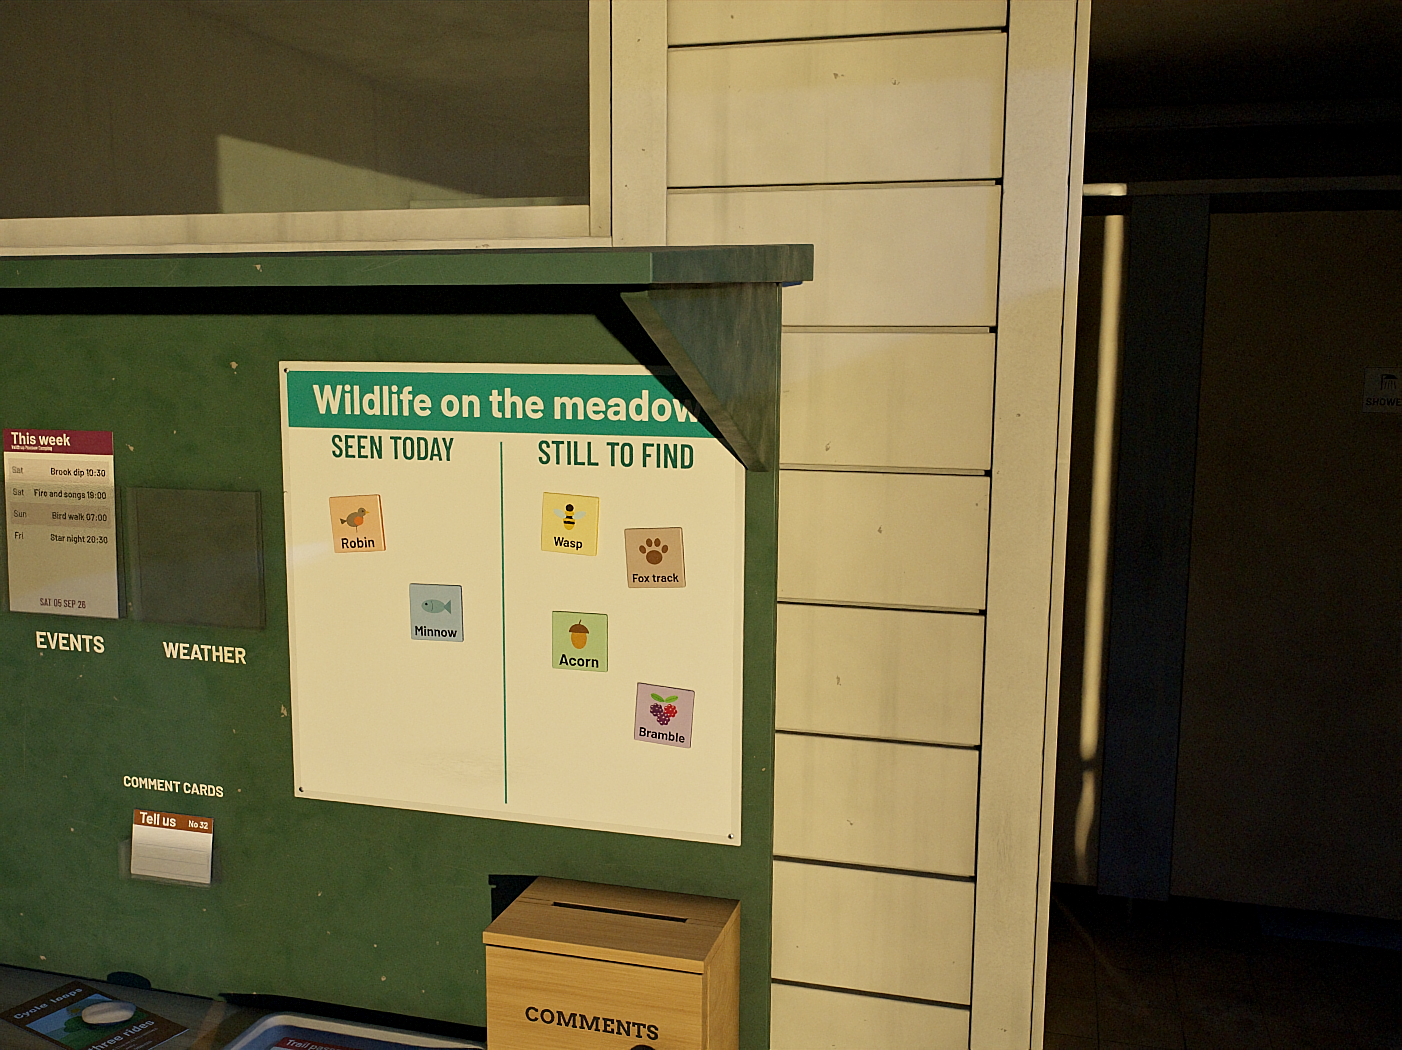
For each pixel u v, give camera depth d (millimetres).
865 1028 1369
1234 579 3477
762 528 1262
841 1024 1376
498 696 1357
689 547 1280
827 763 1345
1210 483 3462
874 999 1363
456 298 1316
